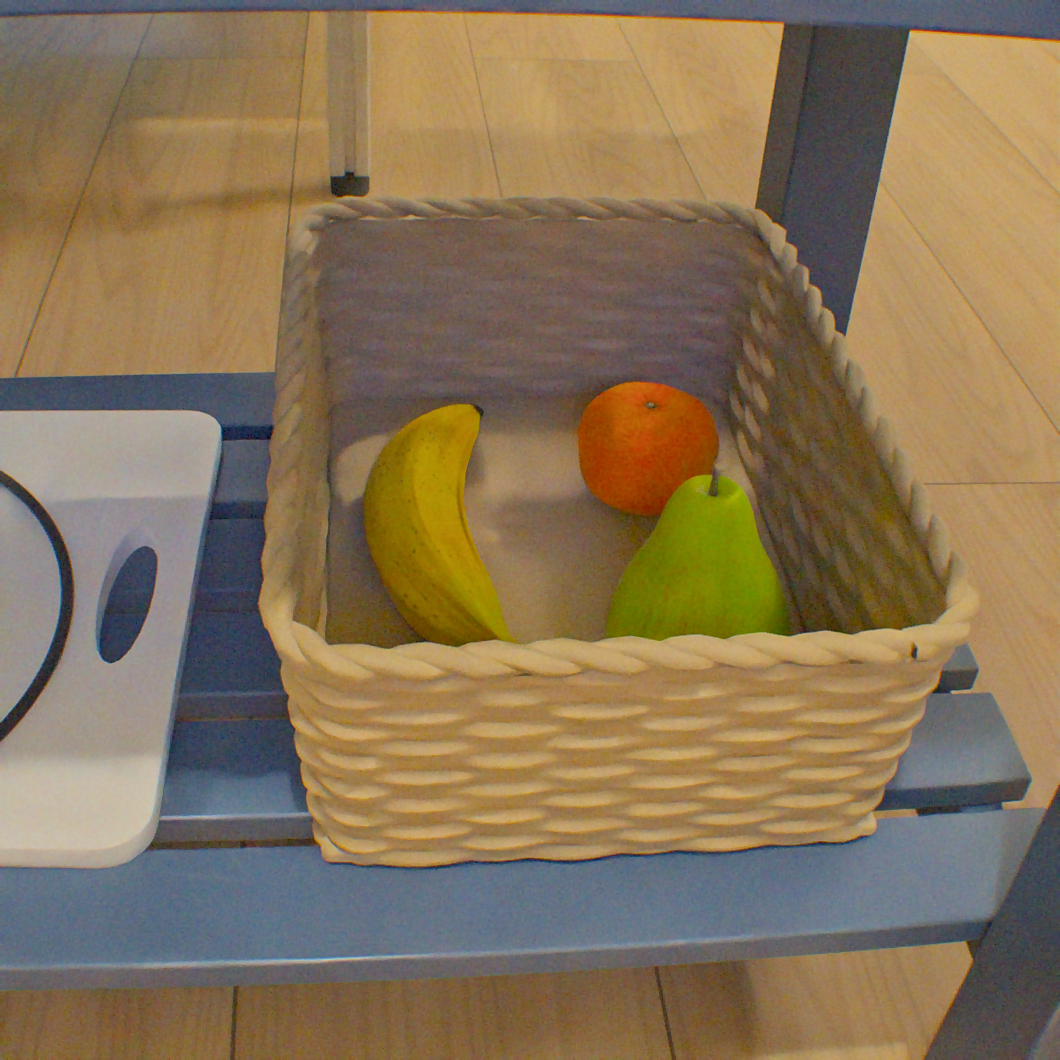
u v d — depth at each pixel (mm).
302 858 457
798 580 561
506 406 661
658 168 1228
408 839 442
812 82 621
